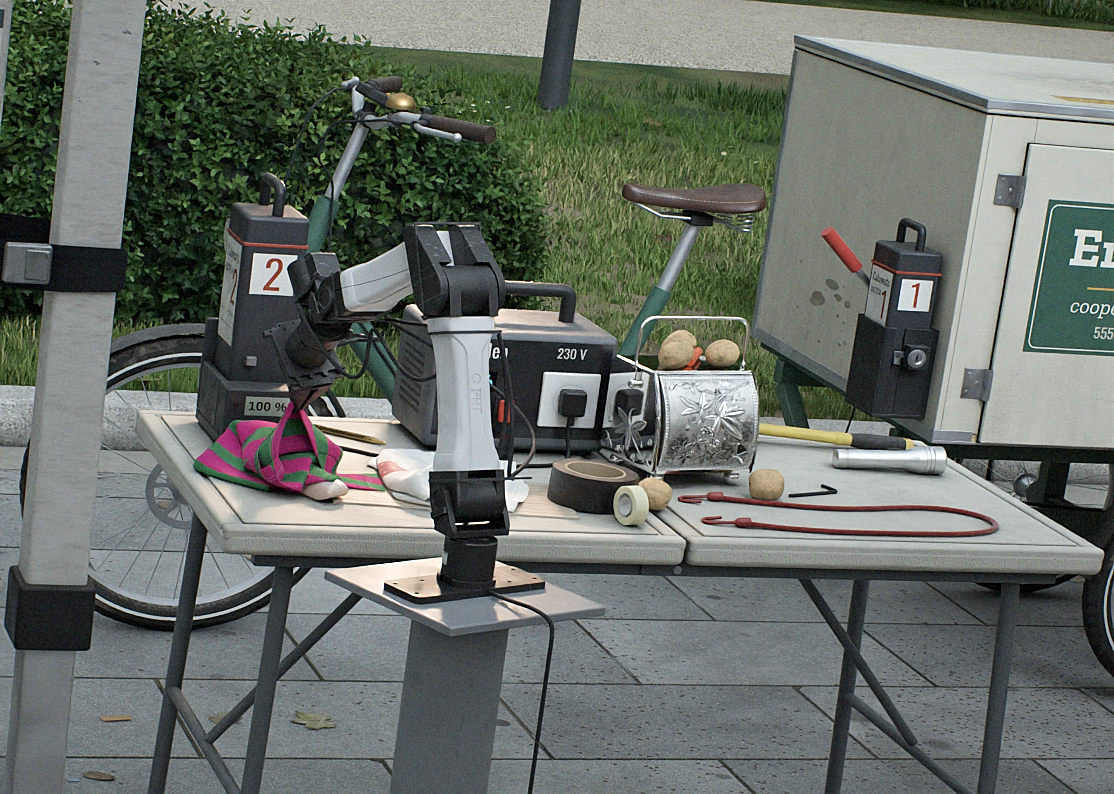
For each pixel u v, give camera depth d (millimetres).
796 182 6046
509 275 7865
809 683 5684
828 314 5872
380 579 3573
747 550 3945
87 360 2204
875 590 6387
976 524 4177
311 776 4877
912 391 5431
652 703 5457
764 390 7702
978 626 6203
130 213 7467
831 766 4717
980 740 5462
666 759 5167
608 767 5088
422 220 7726
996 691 4187
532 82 12900
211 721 5082
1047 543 4118
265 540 3736
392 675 5441
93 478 2231
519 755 5097
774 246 6137
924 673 5833
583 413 4237
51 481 2222
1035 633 6201
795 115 6065
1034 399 5446
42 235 2233
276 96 7507
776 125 12495
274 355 4120
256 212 4085
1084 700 5779
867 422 7506
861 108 5768
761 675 5700
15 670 2287
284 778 4853
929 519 4174
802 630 6029
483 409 3548
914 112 5548
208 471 3948
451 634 3417
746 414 4191
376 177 7701
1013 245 5348
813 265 5949
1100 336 5450
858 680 5739
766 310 6161
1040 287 5385
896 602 6313
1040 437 5472
